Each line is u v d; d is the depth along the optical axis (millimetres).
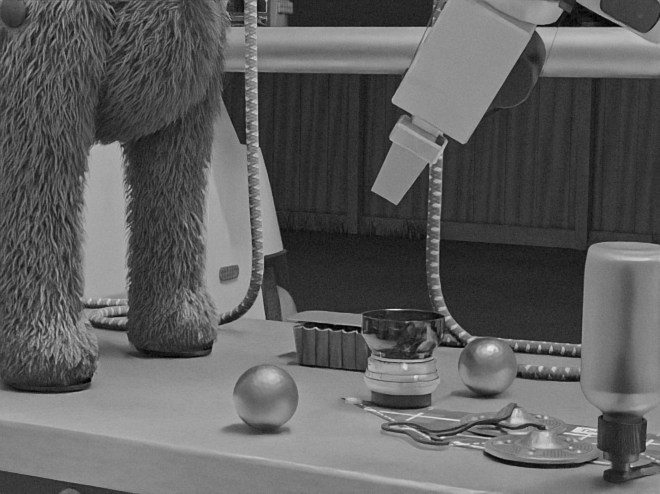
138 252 1293
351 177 15044
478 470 949
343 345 1251
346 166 15198
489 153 14486
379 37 1438
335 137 15235
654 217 13806
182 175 1286
